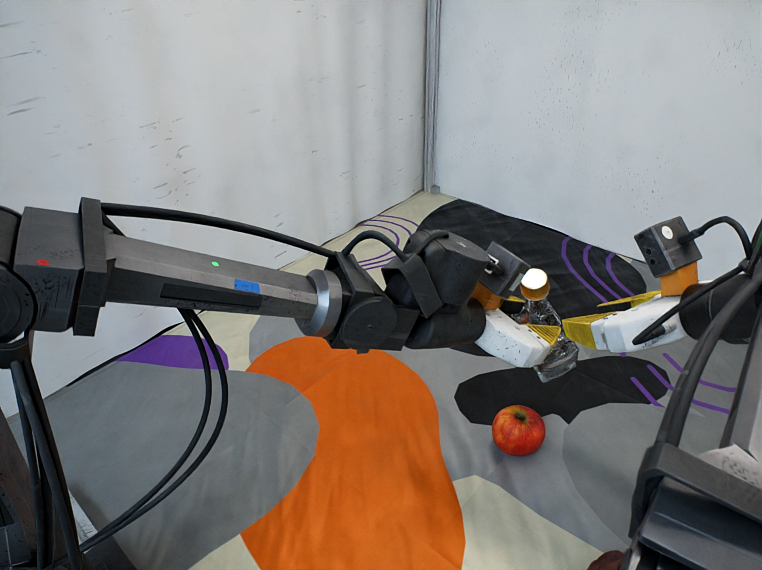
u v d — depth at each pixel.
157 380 0.851
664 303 0.452
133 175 0.804
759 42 0.794
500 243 1.163
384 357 0.881
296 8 0.899
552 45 1.015
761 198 0.890
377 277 1.070
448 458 0.716
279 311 0.408
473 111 1.202
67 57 0.673
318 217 1.139
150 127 0.790
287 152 1.005
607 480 0.679
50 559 0.402
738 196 0.915
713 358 0.852
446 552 0.610
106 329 0.870
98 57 0.704
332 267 0.479
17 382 0.307
